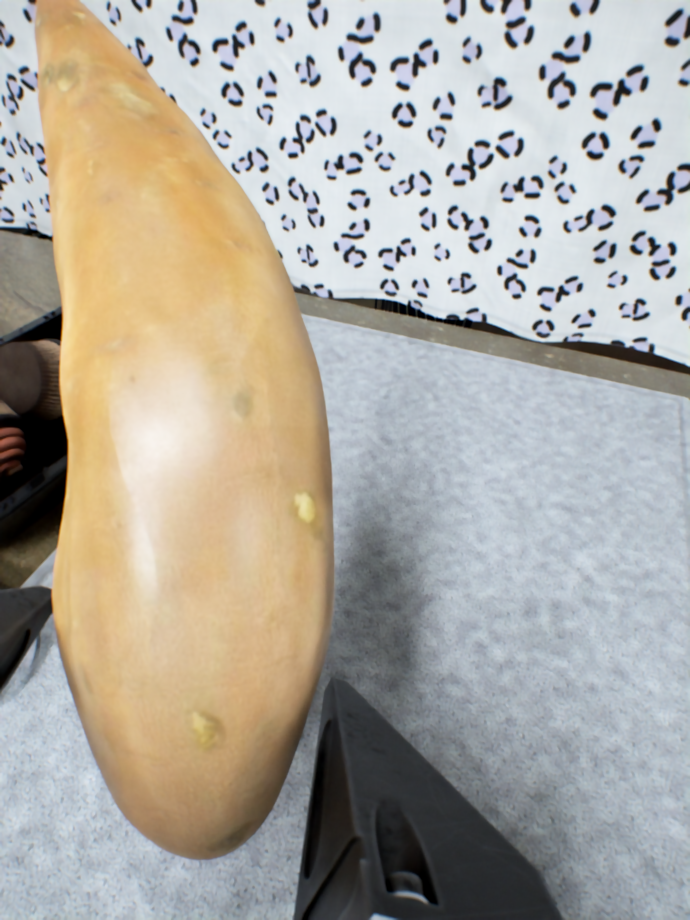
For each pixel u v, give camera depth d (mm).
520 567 401
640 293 578
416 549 409
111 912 258
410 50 513
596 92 477
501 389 548
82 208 122
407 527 423
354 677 340
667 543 421
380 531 419
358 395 533
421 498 444
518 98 505
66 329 119
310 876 104
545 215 549
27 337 503
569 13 462
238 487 109
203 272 117
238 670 107
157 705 104
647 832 288
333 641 356
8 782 294
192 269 116
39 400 453
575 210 532
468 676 343
